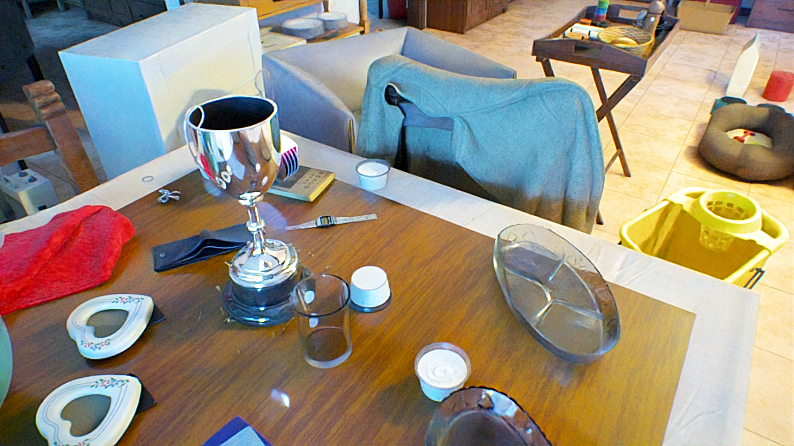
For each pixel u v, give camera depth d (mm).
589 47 1857
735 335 760
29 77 3701
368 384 690
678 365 718
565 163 1087
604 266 890
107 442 598
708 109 3284
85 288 832
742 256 1674
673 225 1760
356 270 818
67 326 739
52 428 607
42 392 678
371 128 1215
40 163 2687
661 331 769
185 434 630
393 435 630
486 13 4810
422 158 1307
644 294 834
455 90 1111
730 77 3752
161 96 1863
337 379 696
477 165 1148
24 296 816
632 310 804
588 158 1067
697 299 825
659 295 832
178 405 663
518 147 1117
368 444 620
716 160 2597
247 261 767
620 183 2547
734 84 3406
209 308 803
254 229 741
